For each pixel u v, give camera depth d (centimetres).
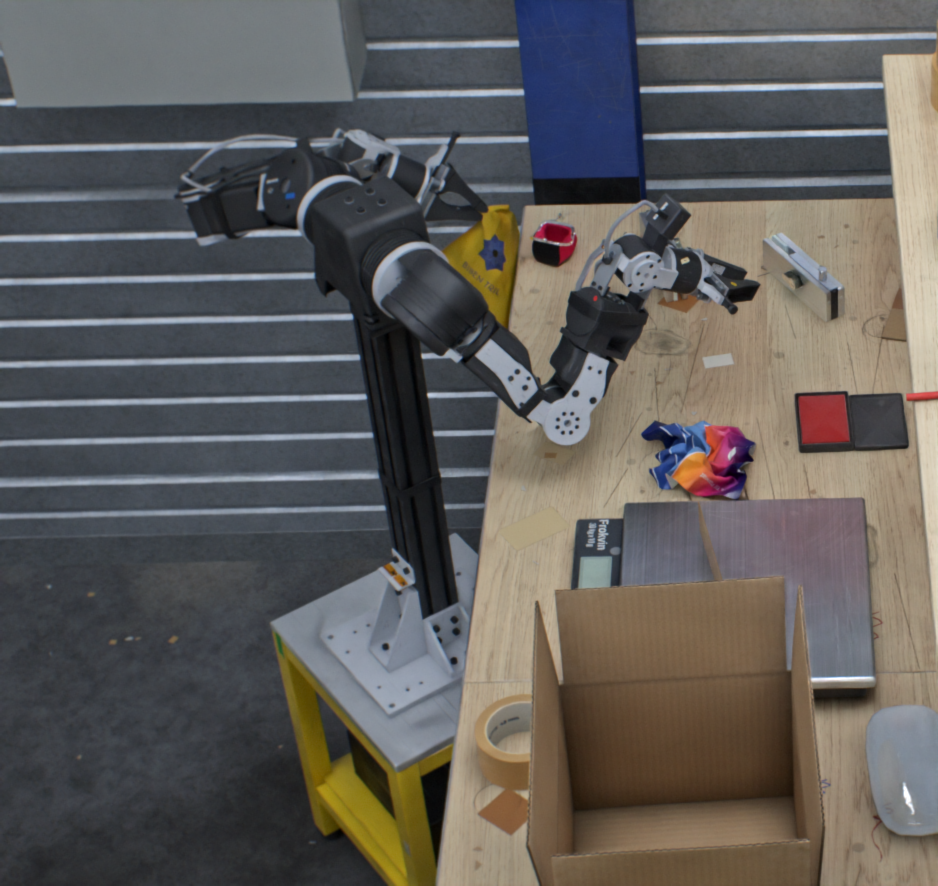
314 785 357.9
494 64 353.1
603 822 252.2
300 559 418.2
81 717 388.6
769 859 210.1
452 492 408.9
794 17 349.2
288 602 409.8
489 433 400.6
